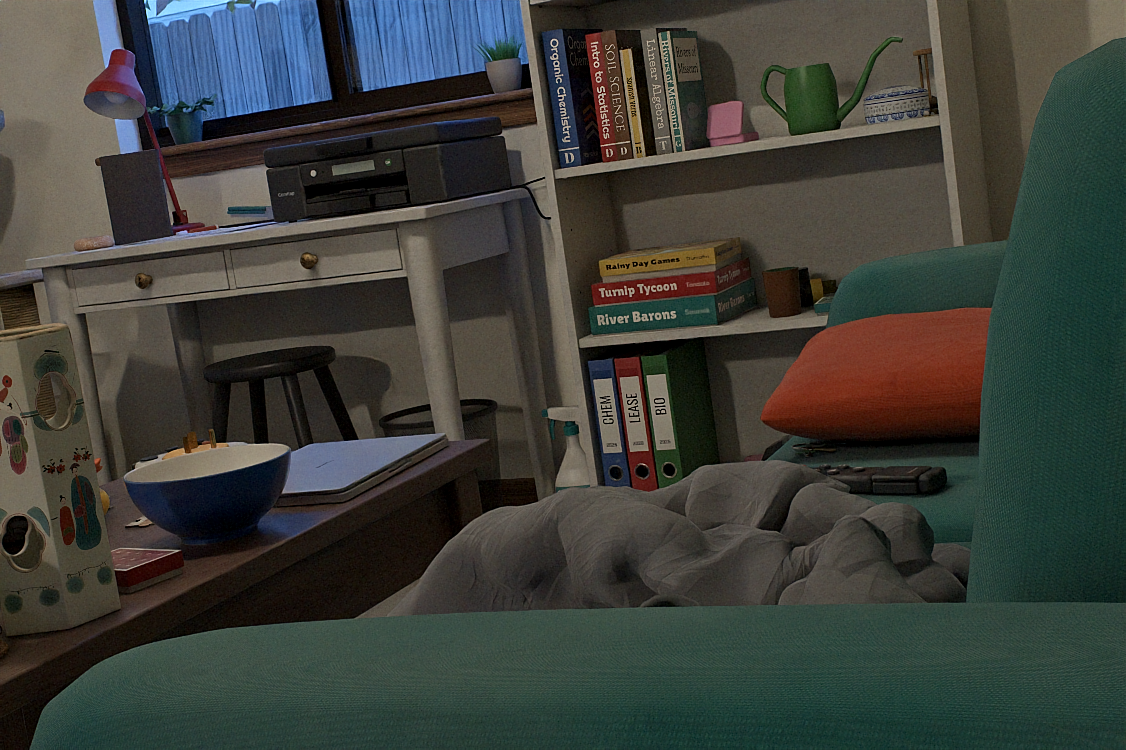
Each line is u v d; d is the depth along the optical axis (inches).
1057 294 29.55
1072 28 123.81
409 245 127.72
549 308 145.26
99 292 141.31
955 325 77.70
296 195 136.16
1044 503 30.29
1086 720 23.74
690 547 43.00
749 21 132.22
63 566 61.71
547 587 49.22
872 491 65.82
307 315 155.55
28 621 61.95
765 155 133.62
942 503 63.33
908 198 129.61
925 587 44.38
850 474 66.32
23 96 164.38
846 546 40.22
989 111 127.25
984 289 88.33
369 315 152.81
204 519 71.86
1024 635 26.24
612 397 131.28
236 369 139.84
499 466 142.17
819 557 40.47
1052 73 124.93
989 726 24.24
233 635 33.76
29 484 61.19
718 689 26.38
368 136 132.50
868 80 129.25
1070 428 29.74
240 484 71.59
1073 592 30.10
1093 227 28.91
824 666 26.29
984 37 126.45
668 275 128.70
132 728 31.05
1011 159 127.22
